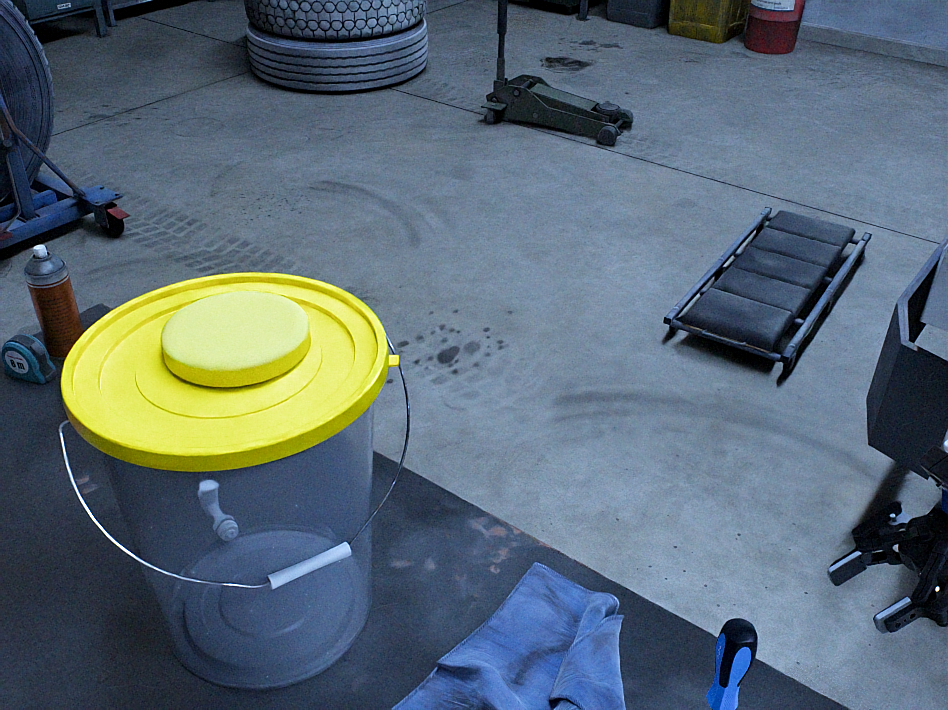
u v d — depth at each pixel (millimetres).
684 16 6125
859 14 5929
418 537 1267
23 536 1261
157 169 4348
